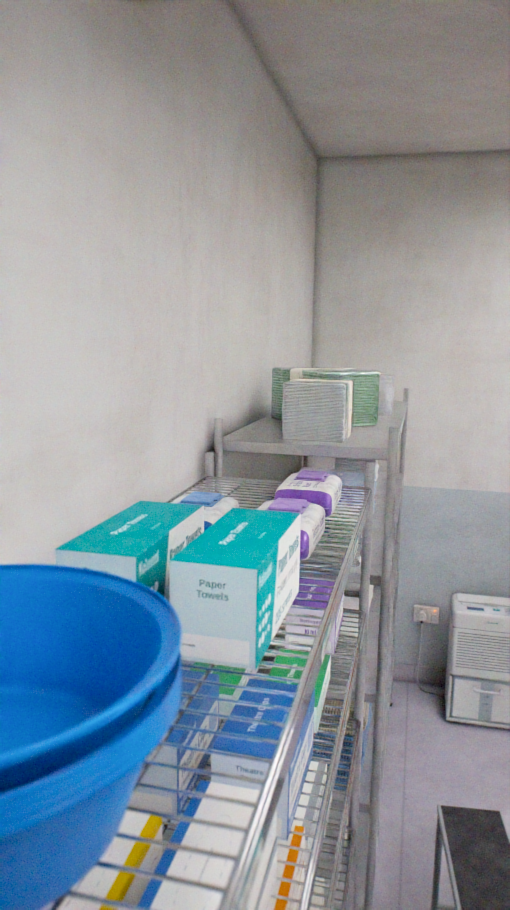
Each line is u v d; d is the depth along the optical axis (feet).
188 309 5.214
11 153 2.900
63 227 3.352
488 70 7.146
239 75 6.212
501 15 5.932
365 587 5.506
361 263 10.875
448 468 11.058
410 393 11.014
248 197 6.764
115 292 3.961
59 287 3.348
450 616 10.915
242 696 3.424
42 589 1.966
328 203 10.850
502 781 9.135
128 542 2.570
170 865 2.314
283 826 2.955
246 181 6.656
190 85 4.981
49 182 3.205
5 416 2.967
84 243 3.568
